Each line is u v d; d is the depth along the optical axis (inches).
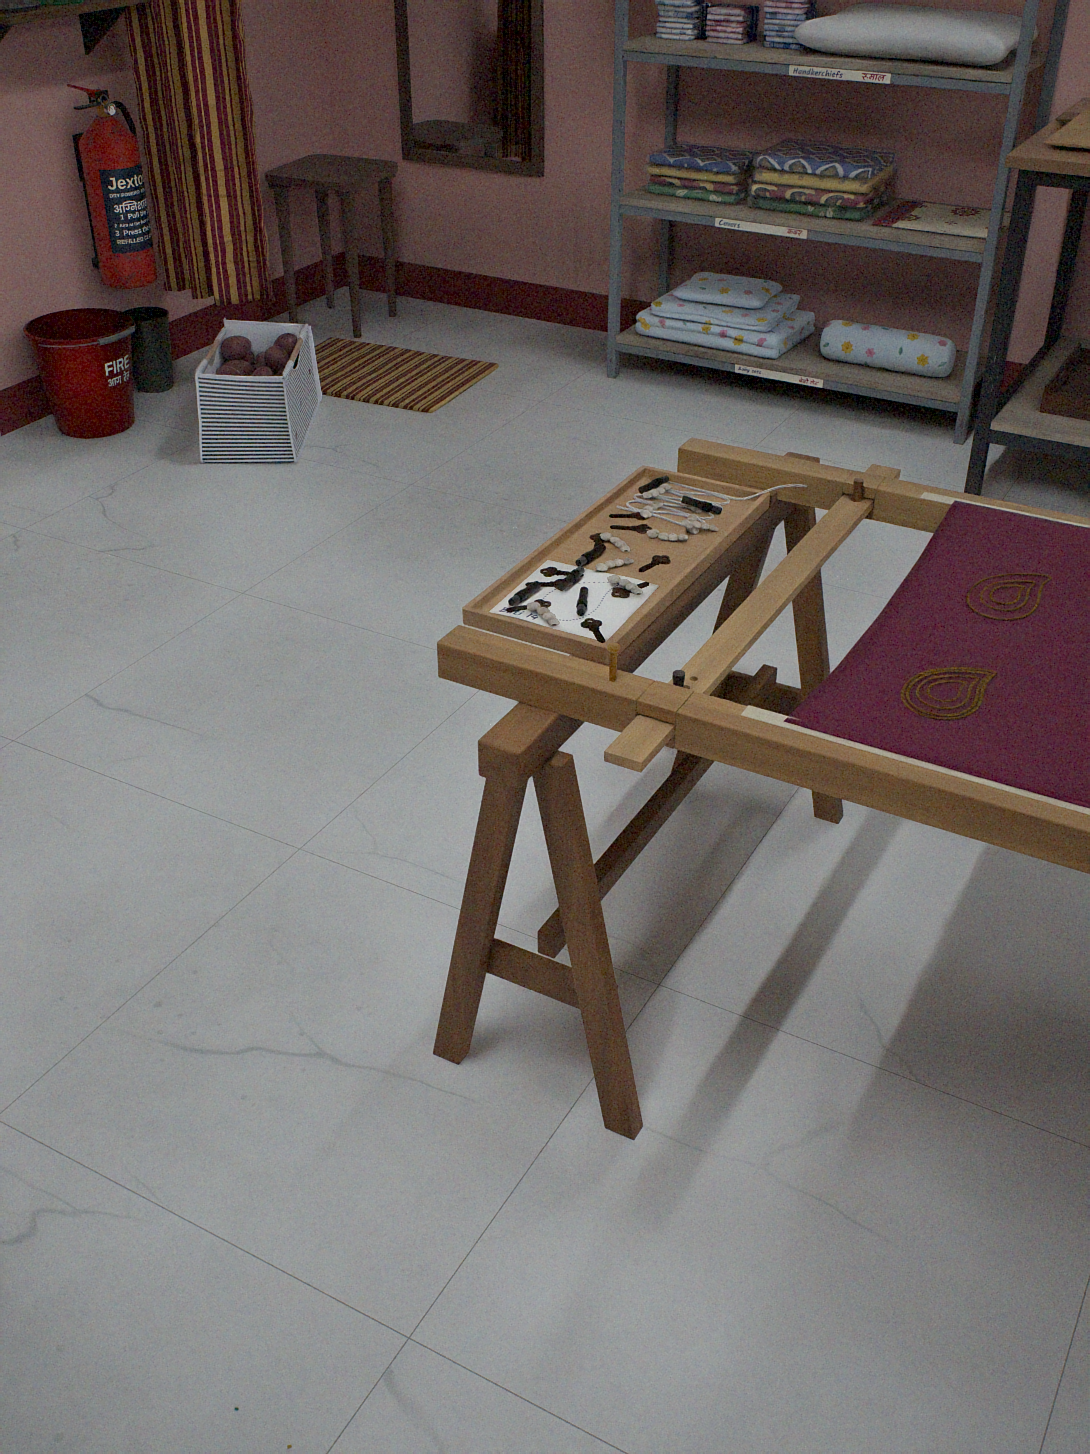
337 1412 57.19
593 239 163.33
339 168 161.57
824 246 150.69
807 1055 73.12
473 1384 58.18
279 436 134.54
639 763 54.42
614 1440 56.22
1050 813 50.50
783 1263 62.89
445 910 82.50
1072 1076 71.91
